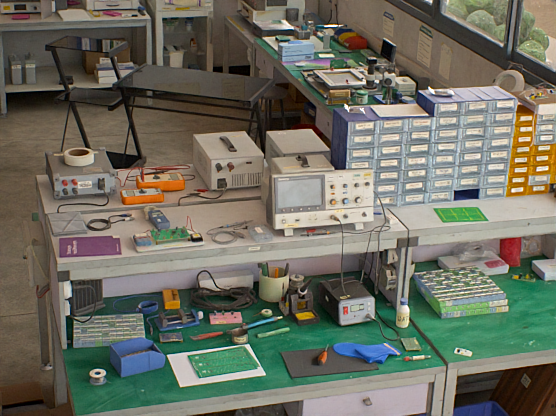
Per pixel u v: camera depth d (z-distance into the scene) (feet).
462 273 14.020
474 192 14.116
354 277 14.273
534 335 12.945
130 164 24.407
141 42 30.673
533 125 13.664
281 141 14.373
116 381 11.753
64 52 30.147
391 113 13.340
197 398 11.503
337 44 26.039
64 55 30.180
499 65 19.886
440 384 12.377
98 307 13.209
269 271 13.766
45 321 16.464
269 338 12.723
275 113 27.169
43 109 28.577
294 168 13.218
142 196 13.423
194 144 14.491
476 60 20.744
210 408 11.585
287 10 27.585
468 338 12.823
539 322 13.247
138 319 12.941
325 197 12.749
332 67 22.955
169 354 12.311
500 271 14.426
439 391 12.413
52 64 30.181
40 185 13.899
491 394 16.598
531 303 13.700
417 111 13.452
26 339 17.625
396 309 13.469
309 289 13.911
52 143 26.201
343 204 12.825
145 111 28.724
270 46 25.624
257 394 11.688
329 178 12.706
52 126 27.350
